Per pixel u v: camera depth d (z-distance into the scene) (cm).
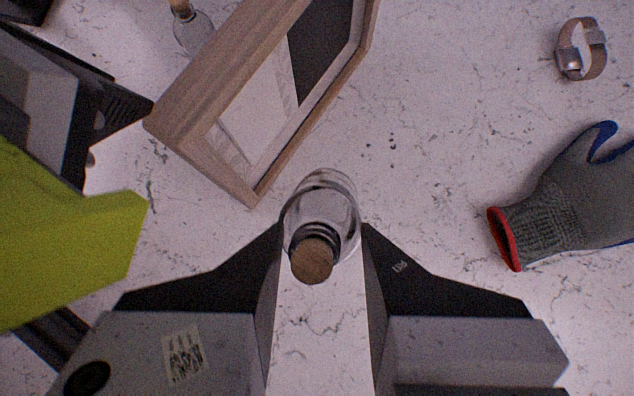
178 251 33.3
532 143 35.5
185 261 33.1
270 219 34.0
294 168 35.2
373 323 10.3
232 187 25.8
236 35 17.7
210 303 8.5
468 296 8.8
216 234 33.7
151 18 39.4
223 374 6.7
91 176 35.2
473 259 32.9
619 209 31.2
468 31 38.6
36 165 6.4
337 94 37.0
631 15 38.9
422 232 33.5
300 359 31.0
